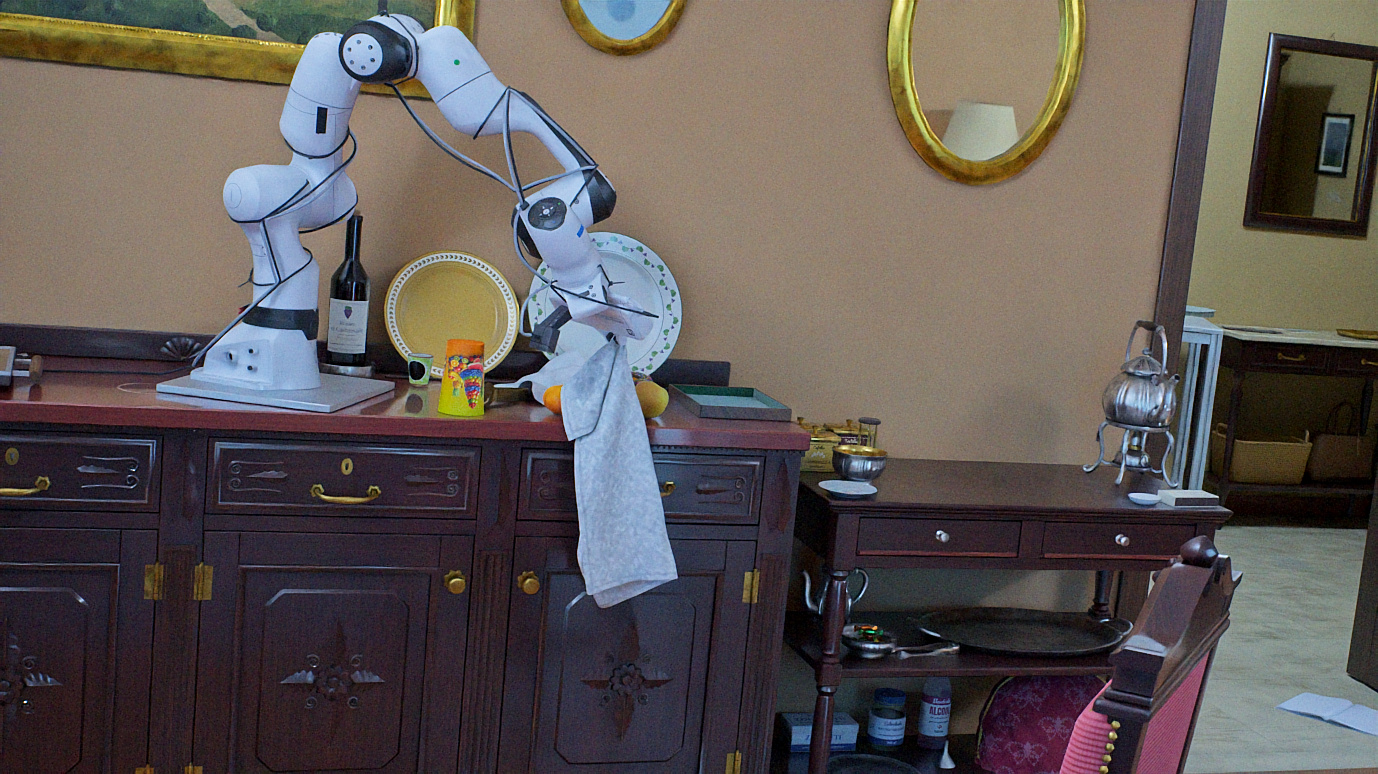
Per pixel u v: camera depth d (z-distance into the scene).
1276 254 7.755
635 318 3.231
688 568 3.497
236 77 3.502
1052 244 4.169
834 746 4.079
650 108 3.800
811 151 3.935
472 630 3.376
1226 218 7.642
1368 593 5.502
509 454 3.339
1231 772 4.602
